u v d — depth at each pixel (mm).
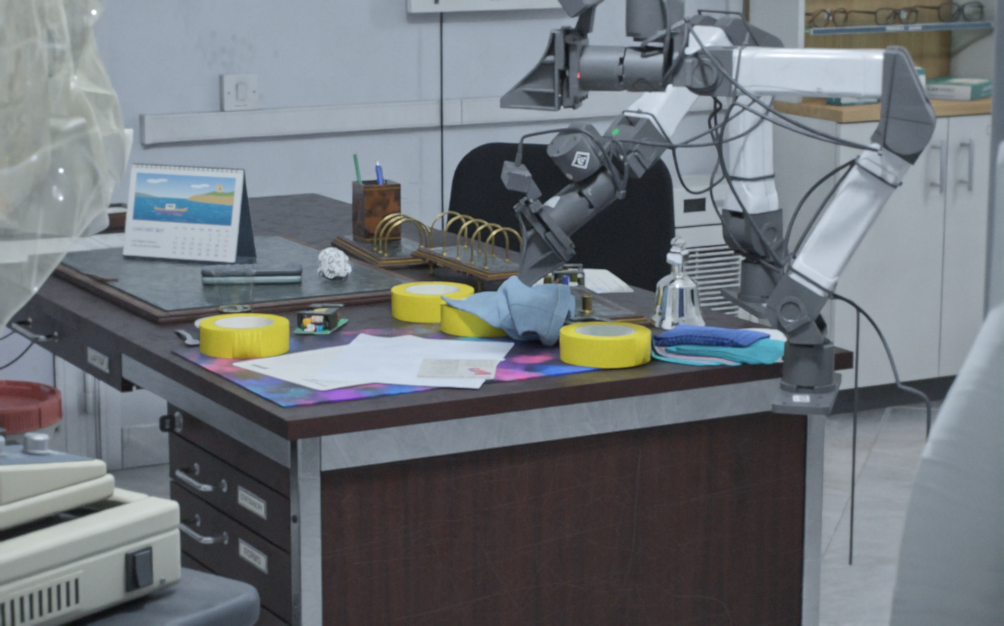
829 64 2792
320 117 5527
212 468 3067
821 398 2838
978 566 716
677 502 3100
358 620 2892
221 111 5420
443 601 2947
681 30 2841
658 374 3018
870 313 5922
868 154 2794
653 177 4742
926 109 2755
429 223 5760
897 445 5696
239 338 3087
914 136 2764
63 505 1877
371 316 3400
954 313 6058
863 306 5907
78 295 3560
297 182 5568
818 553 3225
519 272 3278
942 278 6021
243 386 2934
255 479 2949
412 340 3210
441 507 2923
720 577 3156
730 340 3124
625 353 3044
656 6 2824
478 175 4828
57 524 1917
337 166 5612
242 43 5440
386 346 3171
